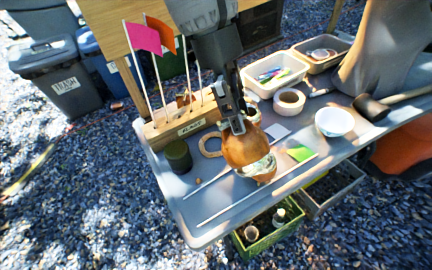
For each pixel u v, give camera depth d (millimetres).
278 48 2557
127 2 652
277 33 2614
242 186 712
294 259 1209
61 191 1680
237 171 406
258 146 381
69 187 1693
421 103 835
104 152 1881
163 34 540
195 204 694
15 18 2160
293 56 1013
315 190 1419
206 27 309
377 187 1398
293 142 796
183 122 813
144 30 522
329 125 809
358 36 825
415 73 936
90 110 2226
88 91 2089
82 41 1908
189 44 2807
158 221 1437
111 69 2055
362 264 1168
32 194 1707
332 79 967
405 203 1327
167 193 731
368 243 1219
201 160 797
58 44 1905
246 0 832
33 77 1770
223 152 410
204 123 870
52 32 2300
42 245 1448
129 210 1517
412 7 758
